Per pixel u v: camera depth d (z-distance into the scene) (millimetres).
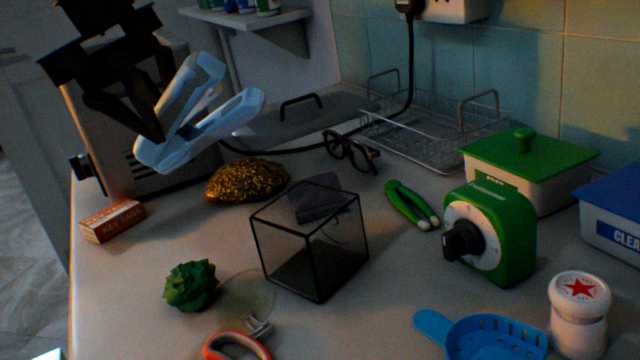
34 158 1856
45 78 1794
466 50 691
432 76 783
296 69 1365
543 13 556
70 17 418
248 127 888
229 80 2113
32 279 2234
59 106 1843
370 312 416
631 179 436
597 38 508
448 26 709
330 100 950
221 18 1251
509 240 387
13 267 2364
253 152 785
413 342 380
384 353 375
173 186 733
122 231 628
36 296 2103
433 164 645
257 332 410
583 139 565
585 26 514
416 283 439
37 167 1870
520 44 600
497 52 639
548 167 480
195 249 559
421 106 780
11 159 1820
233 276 497
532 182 471
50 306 2018
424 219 530
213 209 641
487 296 410
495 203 394
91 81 412
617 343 347
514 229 387
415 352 371
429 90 803
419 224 510
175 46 640
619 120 516
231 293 473
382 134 762
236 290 476
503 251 392
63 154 1903
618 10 477
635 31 469
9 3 1672
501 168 498
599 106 532
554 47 558
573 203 510
